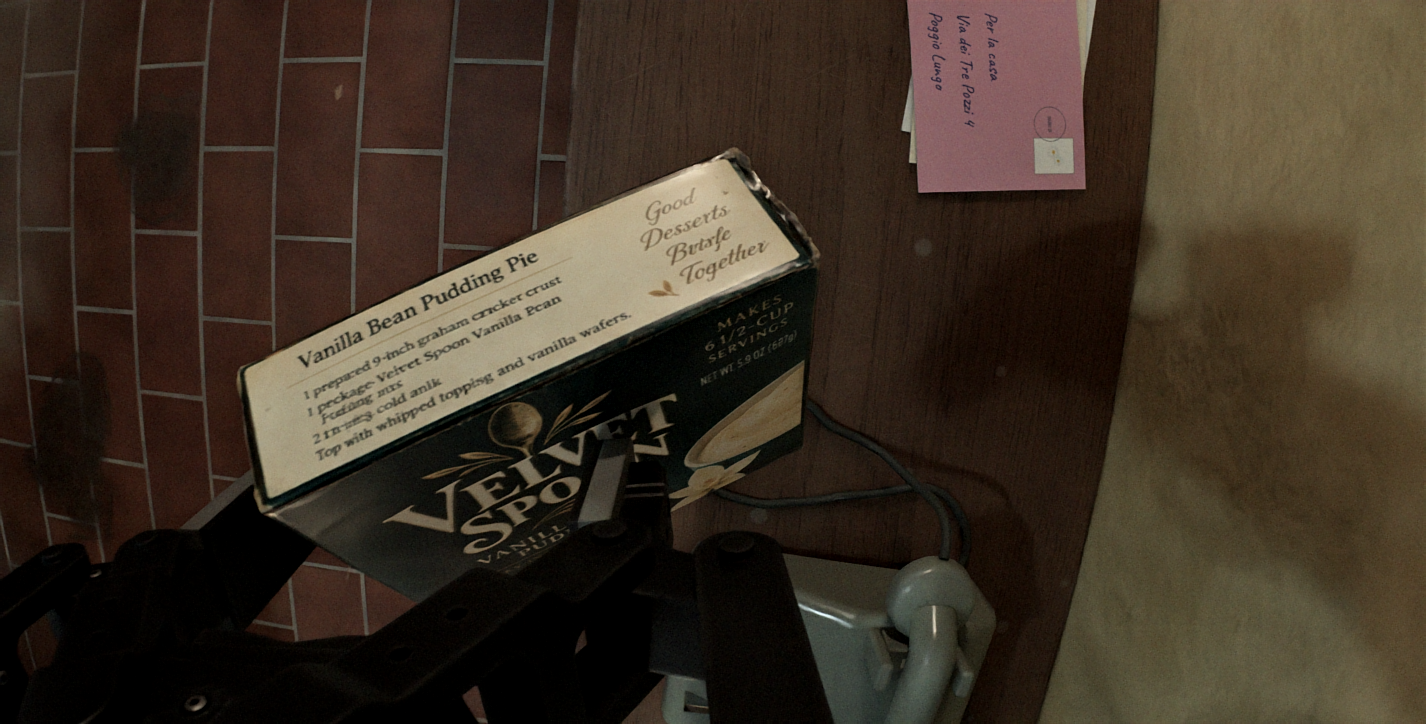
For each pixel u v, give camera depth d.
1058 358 0.505
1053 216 0.487
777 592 0.097
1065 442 0.516
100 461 1.363
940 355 0.505
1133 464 0.488
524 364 0.136
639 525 0.117
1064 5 0.457
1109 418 0.514
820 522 0.527
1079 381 0.508
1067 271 0.494
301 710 0.068
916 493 0.523
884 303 0.499
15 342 1.317
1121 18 0.462
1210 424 0.406
